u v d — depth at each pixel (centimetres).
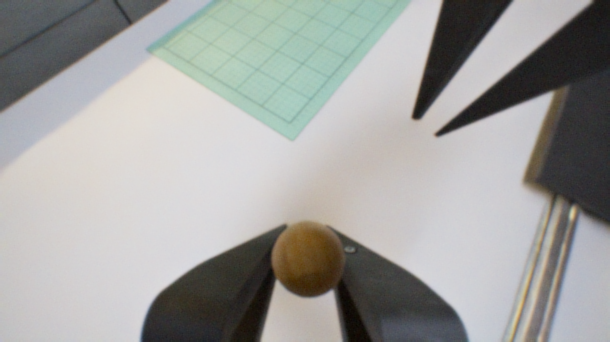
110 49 38.8
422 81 6.1
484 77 35.3
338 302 9.7
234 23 40.6
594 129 28.2
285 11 41.7
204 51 37.9
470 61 36.6
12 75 40.8
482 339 22.1
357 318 8.9
